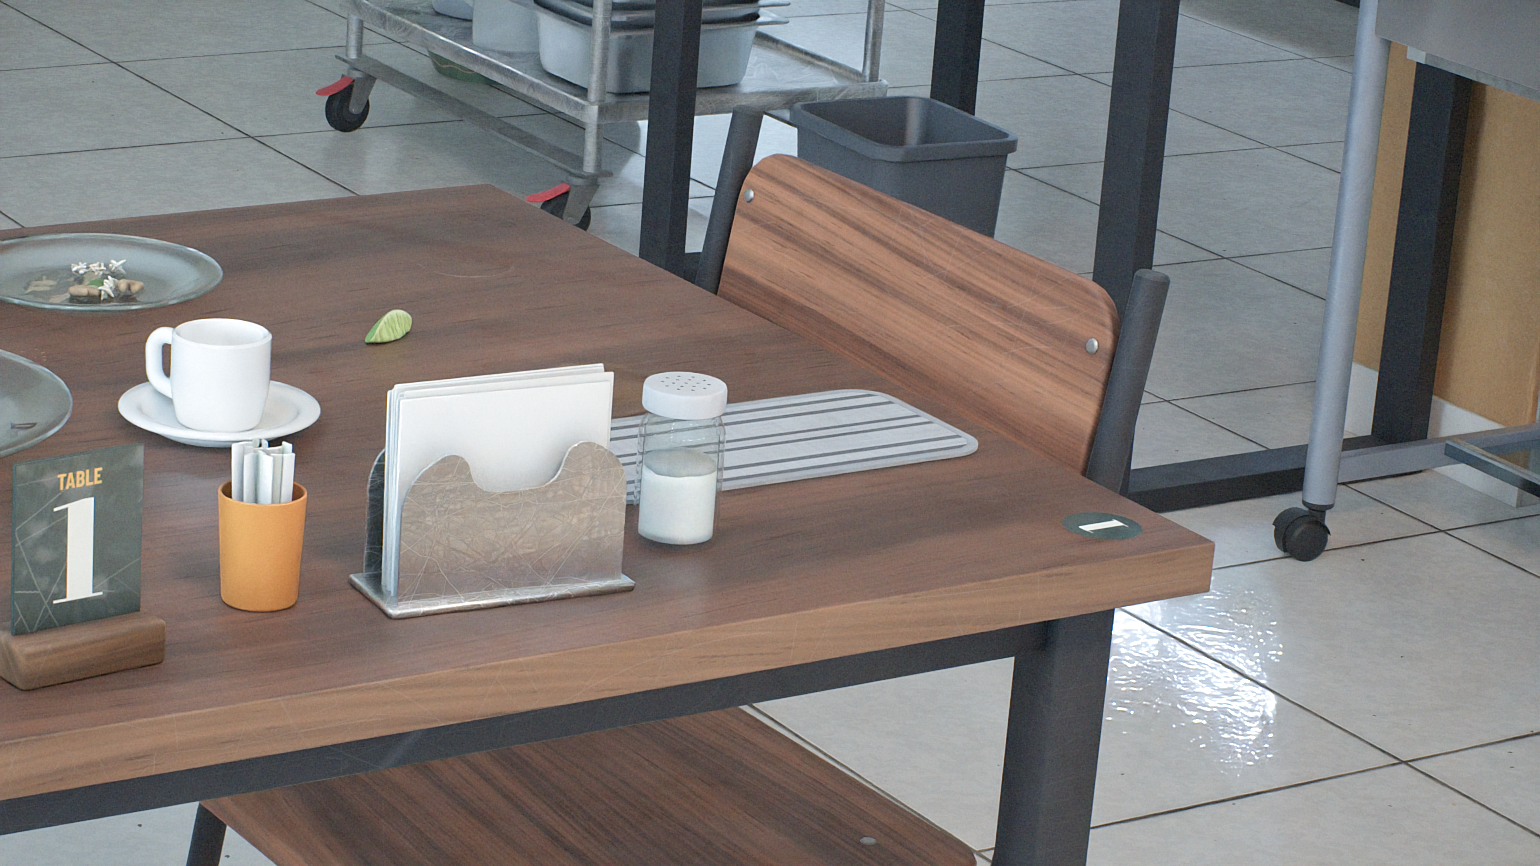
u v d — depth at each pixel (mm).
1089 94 6556
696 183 5793
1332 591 4285
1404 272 4648
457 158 5837
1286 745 3846
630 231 5509
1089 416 2338
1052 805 2174
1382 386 4705
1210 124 6411
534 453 1963
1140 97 4305
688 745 2570
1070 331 2355
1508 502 4616
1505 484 4617
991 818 3625
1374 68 4199
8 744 1752
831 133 4918
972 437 2269
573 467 1961
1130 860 3554
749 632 1970
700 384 2045
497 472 1956
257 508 1906
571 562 1978
